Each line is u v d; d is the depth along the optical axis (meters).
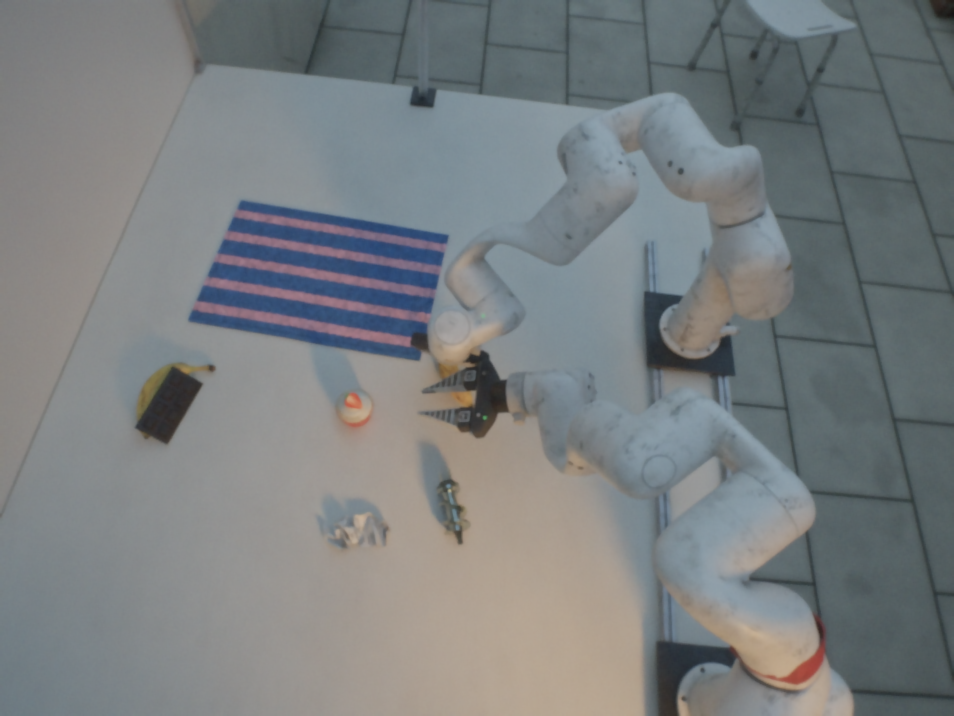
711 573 0.604
